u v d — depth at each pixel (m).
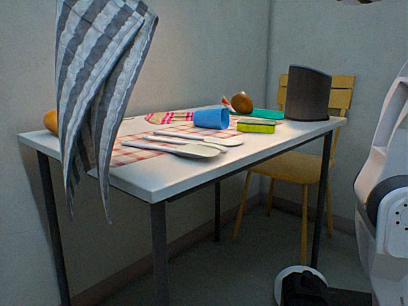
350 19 1.459
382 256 0.648
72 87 0.369
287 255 1.496
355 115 1.533
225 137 0.789
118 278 1.255
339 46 1.517
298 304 0.938
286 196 1.909
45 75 0.904
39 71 0.890
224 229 1.739
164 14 1.184
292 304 0.938
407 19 1.310
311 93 0.980
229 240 1.628
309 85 0.972
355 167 1.586
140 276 1.347
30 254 0.968
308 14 1.587
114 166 0.562
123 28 0.369
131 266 1.296
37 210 0.959
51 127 0.812
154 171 0.540
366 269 0.800
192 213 1.538
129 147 0.692
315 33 1.583
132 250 1.285
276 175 1.343
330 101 1.520
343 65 1.523
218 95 1.519
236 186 1.798
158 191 0.464
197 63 1.368
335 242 1.604
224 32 1.466
